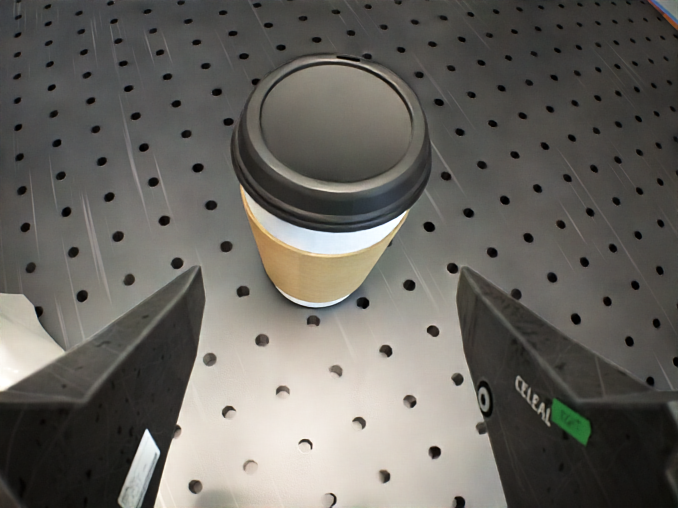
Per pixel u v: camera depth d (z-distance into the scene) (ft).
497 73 1.087
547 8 1.251
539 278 0.857
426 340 0.788
